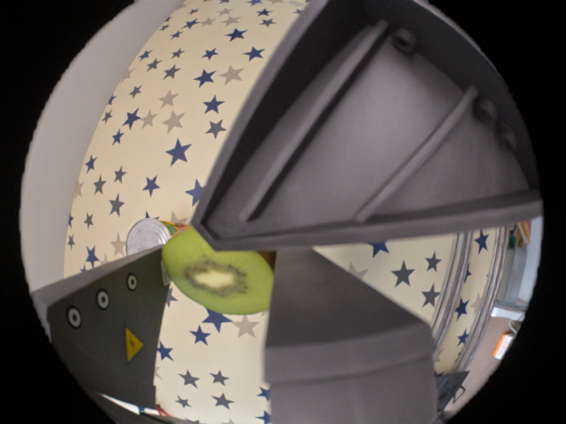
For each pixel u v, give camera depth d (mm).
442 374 322
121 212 378
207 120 383
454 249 334
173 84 396
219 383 344
